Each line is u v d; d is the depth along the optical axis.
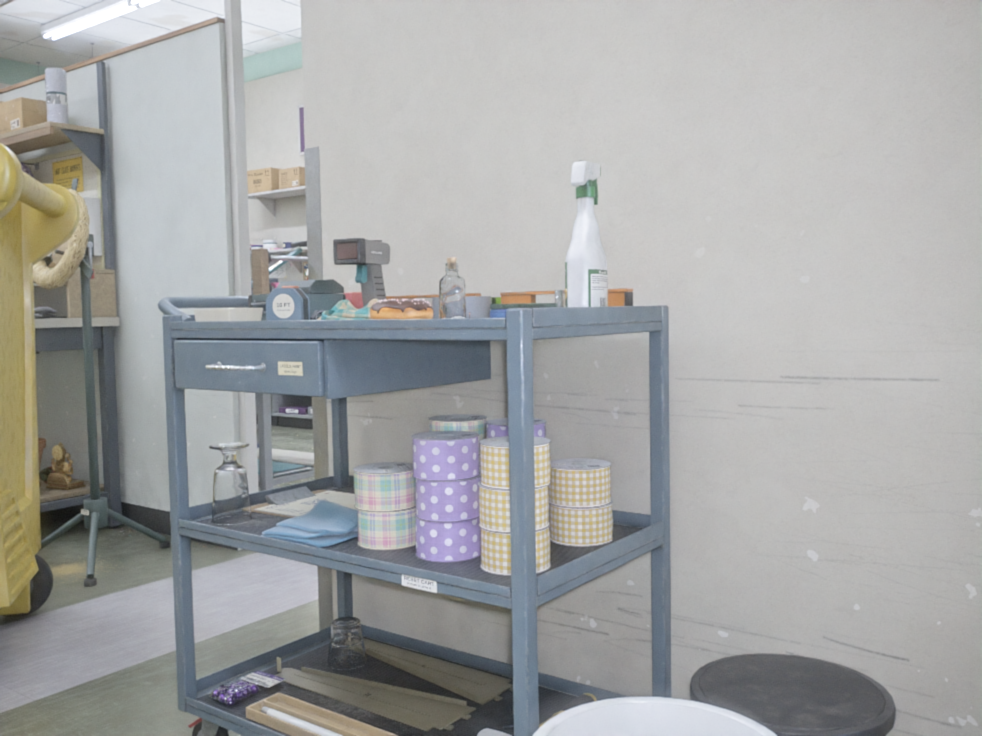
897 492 1.427
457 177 1.915
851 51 1.429
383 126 2.033
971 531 1.367
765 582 1.565
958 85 1.342
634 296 1.683
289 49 7.764
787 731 1.172
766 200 1.524
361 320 1.414
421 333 1.344
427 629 2.043
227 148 3.376
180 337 1.705
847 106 1.438
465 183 1.904
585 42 1.713
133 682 2.232
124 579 3.105
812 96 1.469
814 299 1.486
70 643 2.507
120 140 3.761
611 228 1.703
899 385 1.416
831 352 1.475
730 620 1.607
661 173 1.636
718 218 1.576
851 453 1.466
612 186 1.697
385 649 2.009
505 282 1.857
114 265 3.843
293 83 7.761
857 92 1.427
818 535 1.505
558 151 1.763
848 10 1.428
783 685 1.308
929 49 1.363
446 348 1.719
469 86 1.882
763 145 1.522
